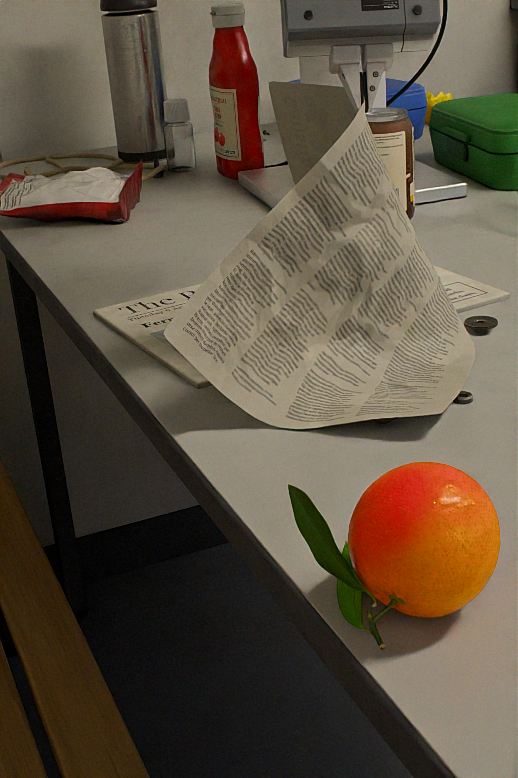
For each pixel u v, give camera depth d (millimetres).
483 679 469
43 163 1538
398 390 743
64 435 1787
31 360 1603
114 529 1879
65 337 1729
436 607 485
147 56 1438
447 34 1807
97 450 1821
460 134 1260
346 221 714
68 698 939
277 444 687
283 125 784
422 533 475
